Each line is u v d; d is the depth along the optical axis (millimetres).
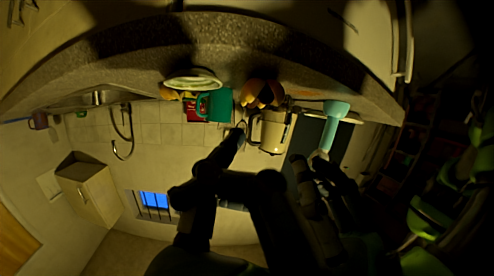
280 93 116
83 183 621
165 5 84
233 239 1249
